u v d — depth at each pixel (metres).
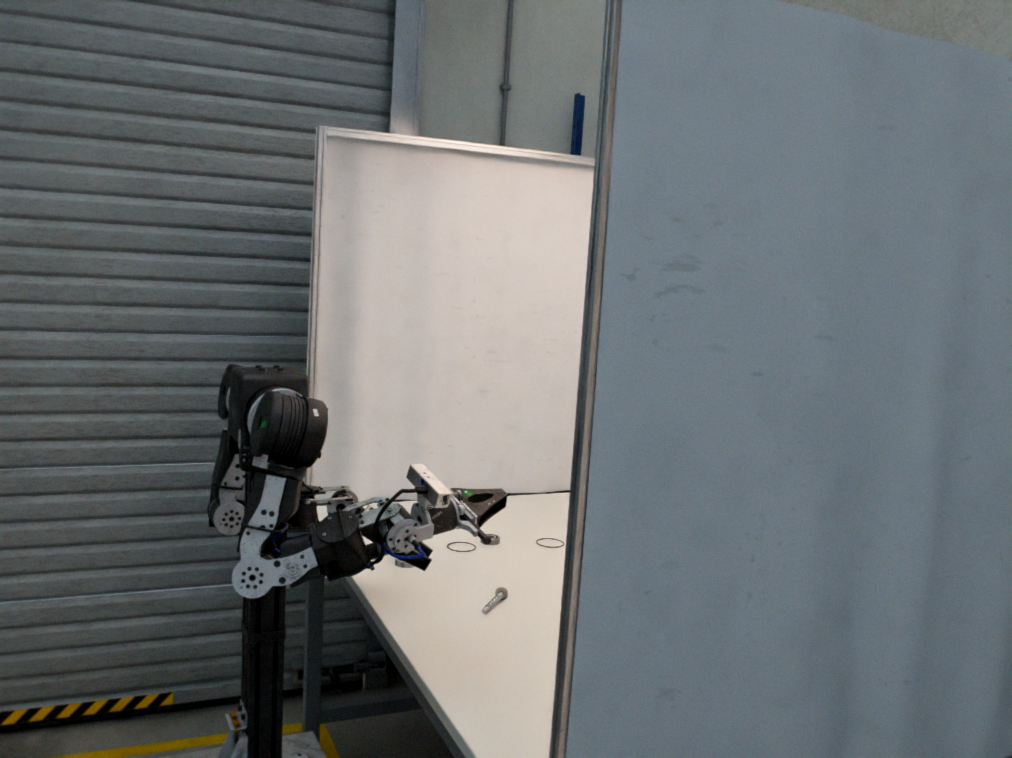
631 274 0.911
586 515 0.927
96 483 2.534
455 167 2.345
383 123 2.752
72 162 2.423
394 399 2.384
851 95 0.982
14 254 2.385
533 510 2.409
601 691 0.967
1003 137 1.096
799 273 0.988
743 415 1.000
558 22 2.985
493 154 2.389
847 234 1.008
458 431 2.466
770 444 1.015
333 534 1.294
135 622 2.626
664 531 0.982
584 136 3.086
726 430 0.995
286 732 2.636
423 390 2.400
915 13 2.301
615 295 0.905
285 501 1.299
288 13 2.602
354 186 2.251
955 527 1.168
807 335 1.003
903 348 1.085
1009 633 1.227
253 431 1.337
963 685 1.222
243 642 1.532
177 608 2.667
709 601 1.025
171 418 2.606
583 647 0.949
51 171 2.403
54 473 2.487
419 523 1.370
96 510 2.544
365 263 2.285
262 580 1.274
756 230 0.965
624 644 0.975
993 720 1.240
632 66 0.878
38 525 2.491
